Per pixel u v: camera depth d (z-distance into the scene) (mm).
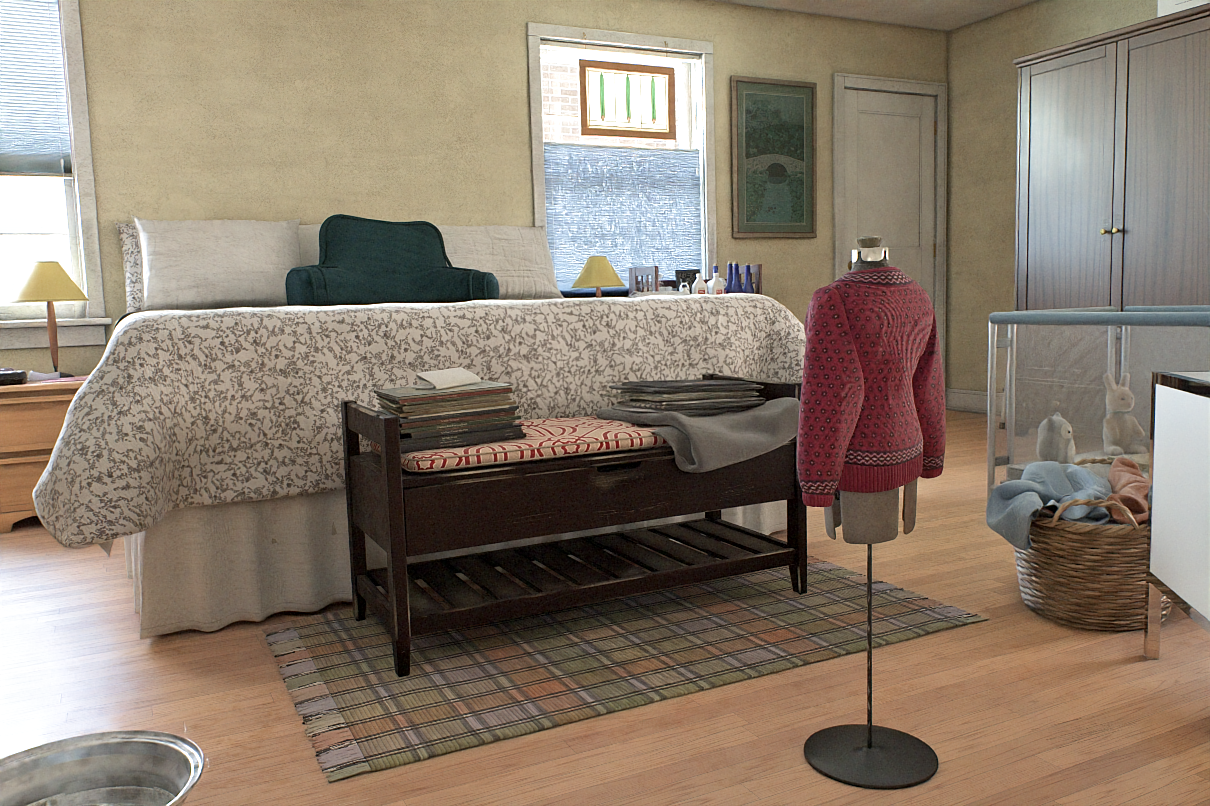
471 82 4709
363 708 1886
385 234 4098
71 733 1832
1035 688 1898
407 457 2068
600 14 4988
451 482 2057
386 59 4515
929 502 3577
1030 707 1814
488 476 2091
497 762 1663
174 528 2337
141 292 3998
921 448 1571
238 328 2339
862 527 1527
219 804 1551
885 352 1493
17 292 3768
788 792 1533
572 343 2729
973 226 6009
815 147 5642
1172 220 4264
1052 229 4815
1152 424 1988
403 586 2021
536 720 1808
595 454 2254
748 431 2387
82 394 2195
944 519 3307
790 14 5522
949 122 6119
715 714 1826
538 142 4873
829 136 5719
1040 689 1893
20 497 3572
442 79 4643
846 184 5807
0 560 3154
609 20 5014
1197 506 1760
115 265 4077
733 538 2633
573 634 2265
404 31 4542
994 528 2273
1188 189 4190
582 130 4953
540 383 2683
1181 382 1829
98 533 2047
